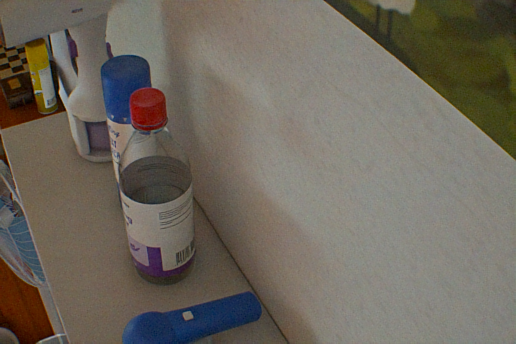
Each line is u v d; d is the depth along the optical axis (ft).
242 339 2.267
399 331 1.514
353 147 1.467
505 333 1.139
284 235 2.007
